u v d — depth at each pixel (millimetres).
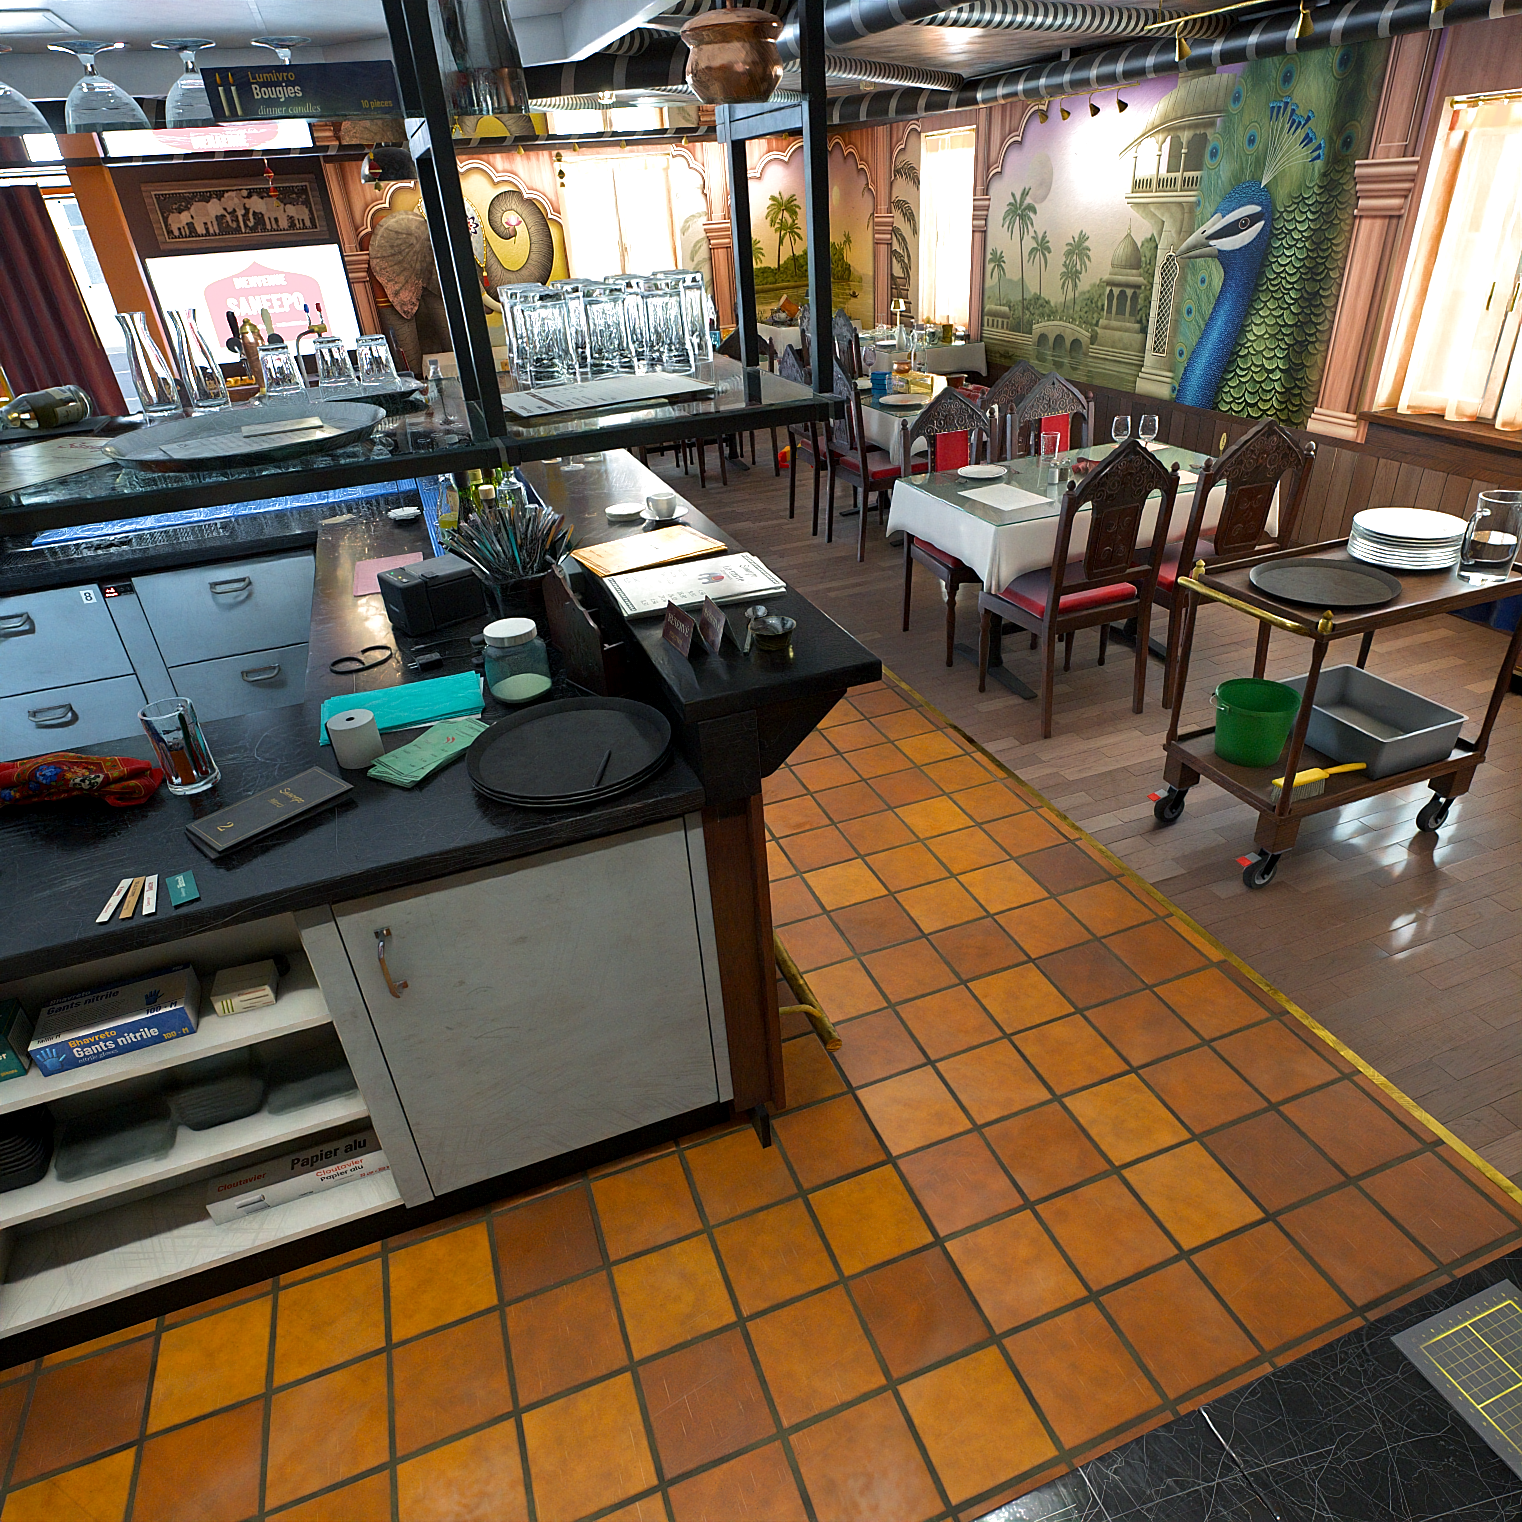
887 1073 2281
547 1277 1898
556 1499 1572
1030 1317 1776
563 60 3359
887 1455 1598
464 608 2357
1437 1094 2137
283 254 7653
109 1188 1657
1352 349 4447
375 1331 1828
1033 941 2642
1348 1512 716
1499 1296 840
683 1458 1612
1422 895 2706
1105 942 2621
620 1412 1679
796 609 1880
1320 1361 806
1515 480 3916
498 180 7980
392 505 3382
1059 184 6000
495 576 2226
